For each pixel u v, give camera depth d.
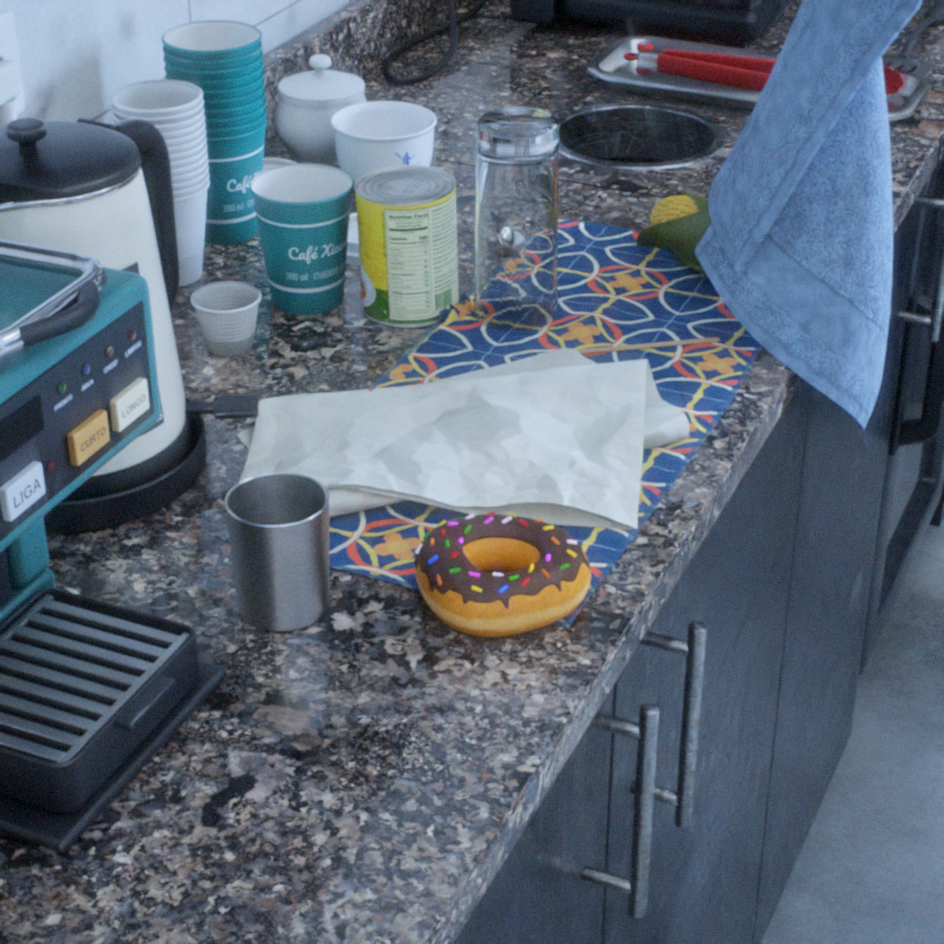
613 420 1.272
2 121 1.342
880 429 1.995
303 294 1.450
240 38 1.544
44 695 0.978
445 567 1.089
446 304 1.445
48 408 0.879
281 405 1.301
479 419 1.266
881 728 2.453
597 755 1.209
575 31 2.057
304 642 1.095
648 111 1.851
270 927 0.899
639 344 1.412
